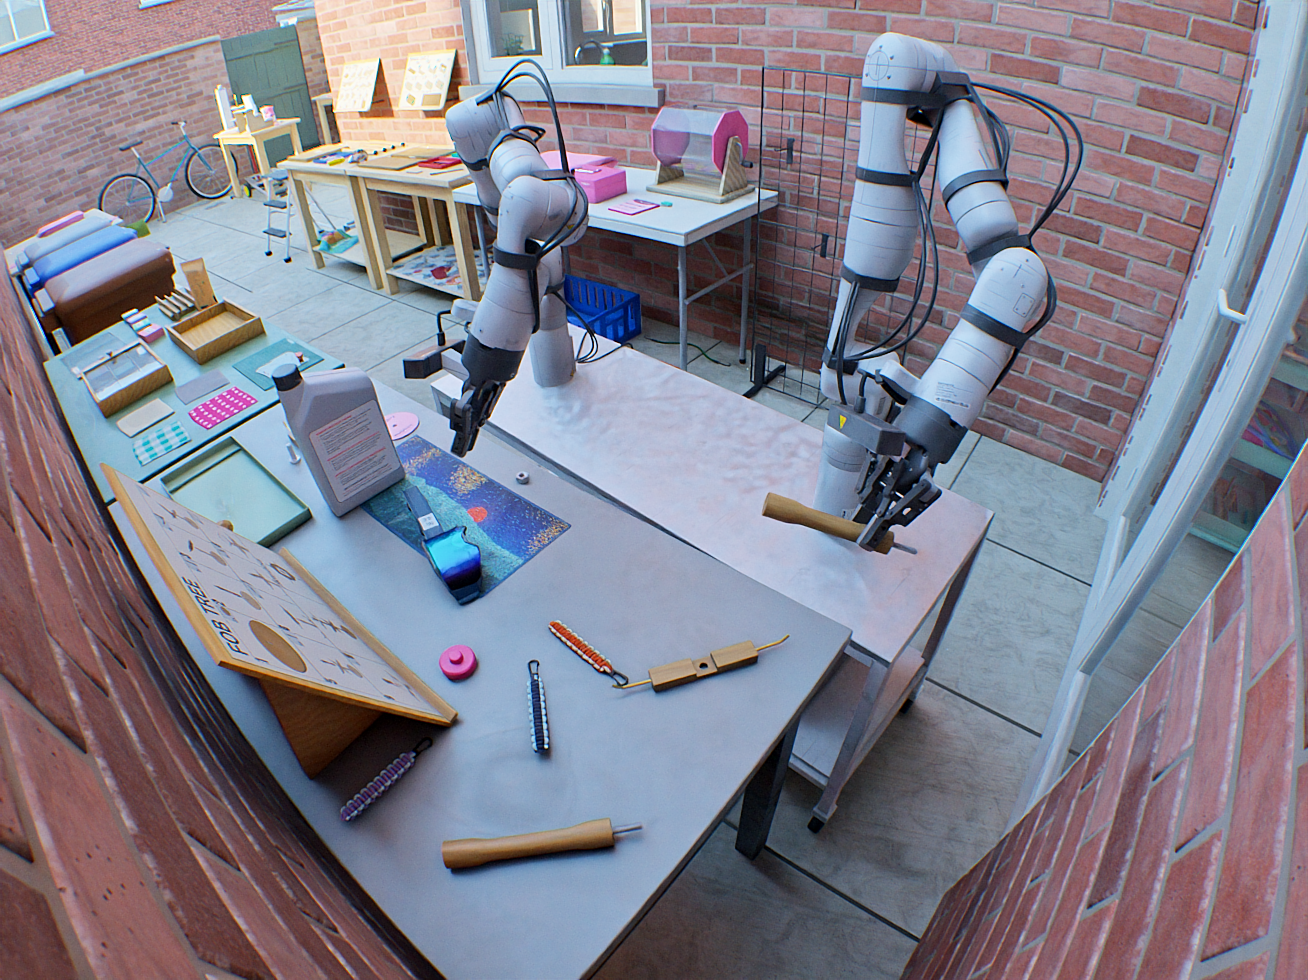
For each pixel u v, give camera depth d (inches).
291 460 44.19
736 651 30.64
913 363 95.24
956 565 40.34
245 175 269.35
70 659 11.69
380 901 22.23
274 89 260.44
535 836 23.68
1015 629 66.96
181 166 242.58
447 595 34.57
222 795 17.41
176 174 232.35
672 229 79.95
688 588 34.57
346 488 38.93
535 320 31.25
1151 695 23.81
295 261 167.85
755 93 86.23
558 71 106.81
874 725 50.37
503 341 30.69
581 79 105.00
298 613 28.21
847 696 52.62
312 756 25.77
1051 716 56.90
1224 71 48.66
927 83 26.98
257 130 208.97
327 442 36.50
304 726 24.86
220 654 17.99
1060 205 69.39
